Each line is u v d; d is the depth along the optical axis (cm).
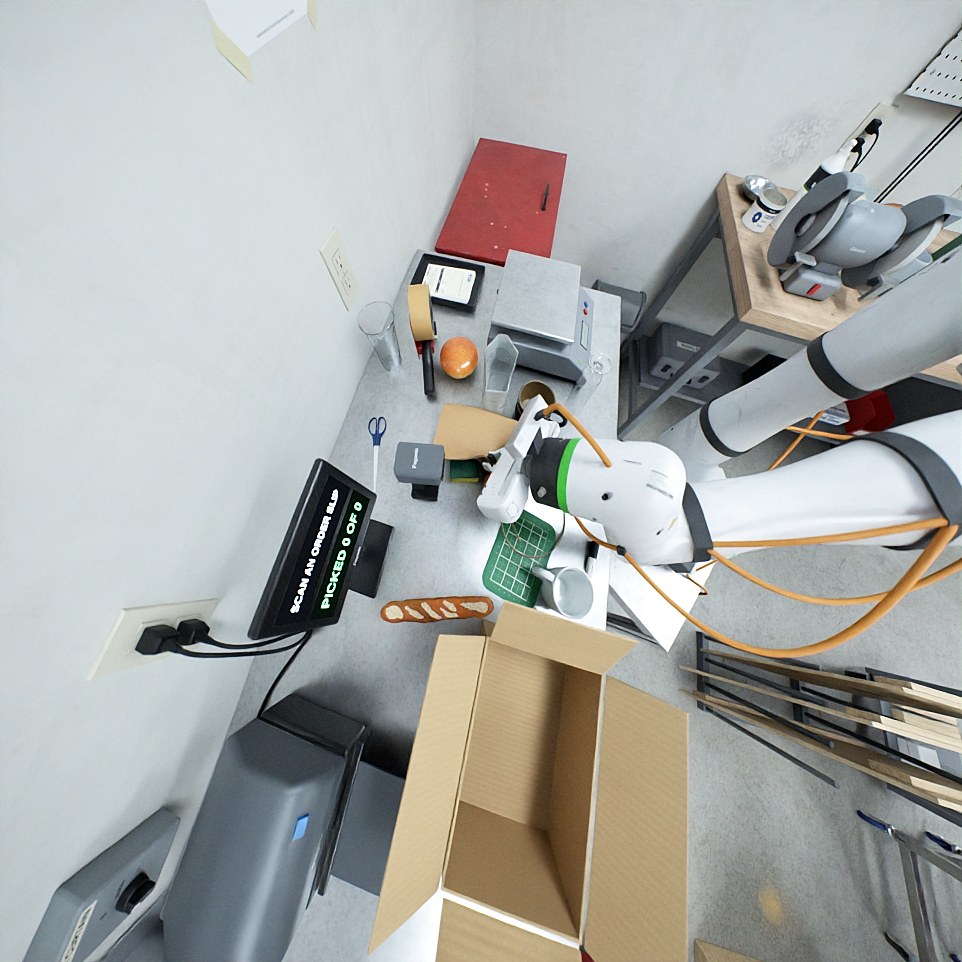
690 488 31.9
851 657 124.4
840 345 30.5
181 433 28.4
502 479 41.0
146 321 23.5
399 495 54.3
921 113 71.6
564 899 29.7
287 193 34.6
